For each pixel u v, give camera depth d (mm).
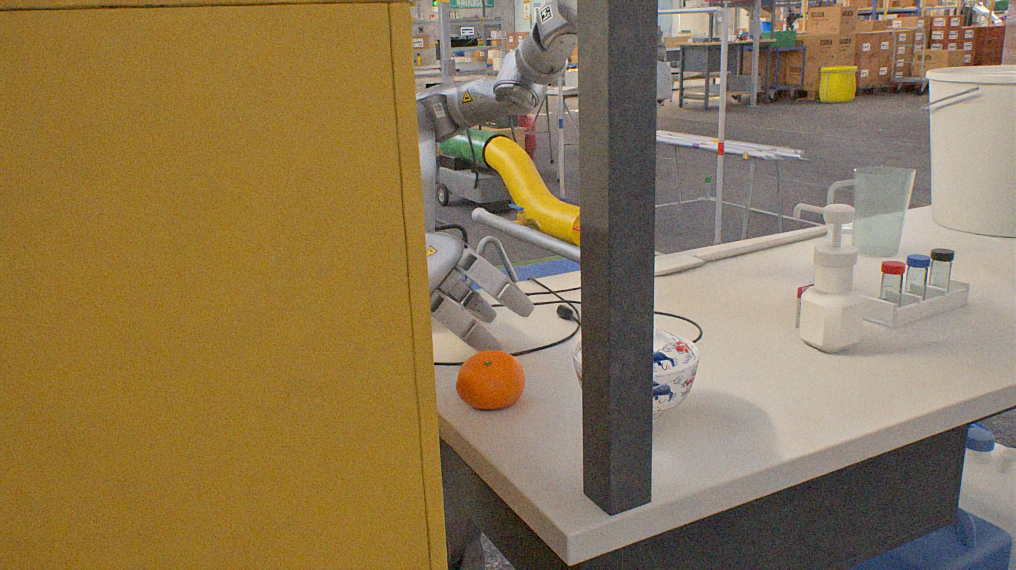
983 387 848
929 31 14054
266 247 489
